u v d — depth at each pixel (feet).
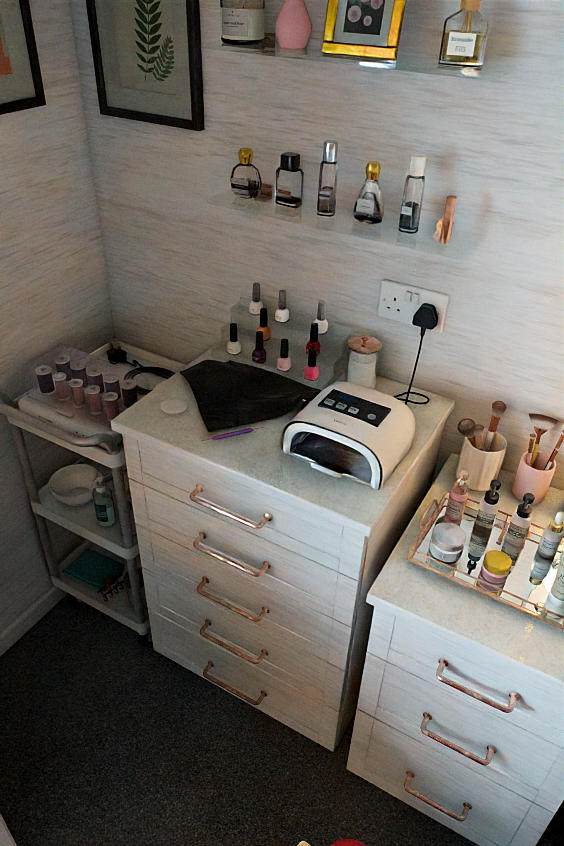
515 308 4.177
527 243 3.937
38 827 5.069
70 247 5.445
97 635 6.470
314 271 4.796
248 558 4.507
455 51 3.322
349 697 5.058
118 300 6.021
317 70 4.047
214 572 4.796
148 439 4.300
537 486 4.395
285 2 3.668
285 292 4.845
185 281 5.485
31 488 5.672
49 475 6.116
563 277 3.932
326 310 4.916
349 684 4.875
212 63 4.374
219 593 4.927
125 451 4.586
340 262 4.649
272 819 5.157
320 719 5.115
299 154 4.197
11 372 5.322
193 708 5.883
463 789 4.492
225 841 5.023
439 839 5.072
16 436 5.333
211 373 4.752
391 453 3.870
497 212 3.934
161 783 5.355
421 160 3.747
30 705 5.867
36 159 4.879
